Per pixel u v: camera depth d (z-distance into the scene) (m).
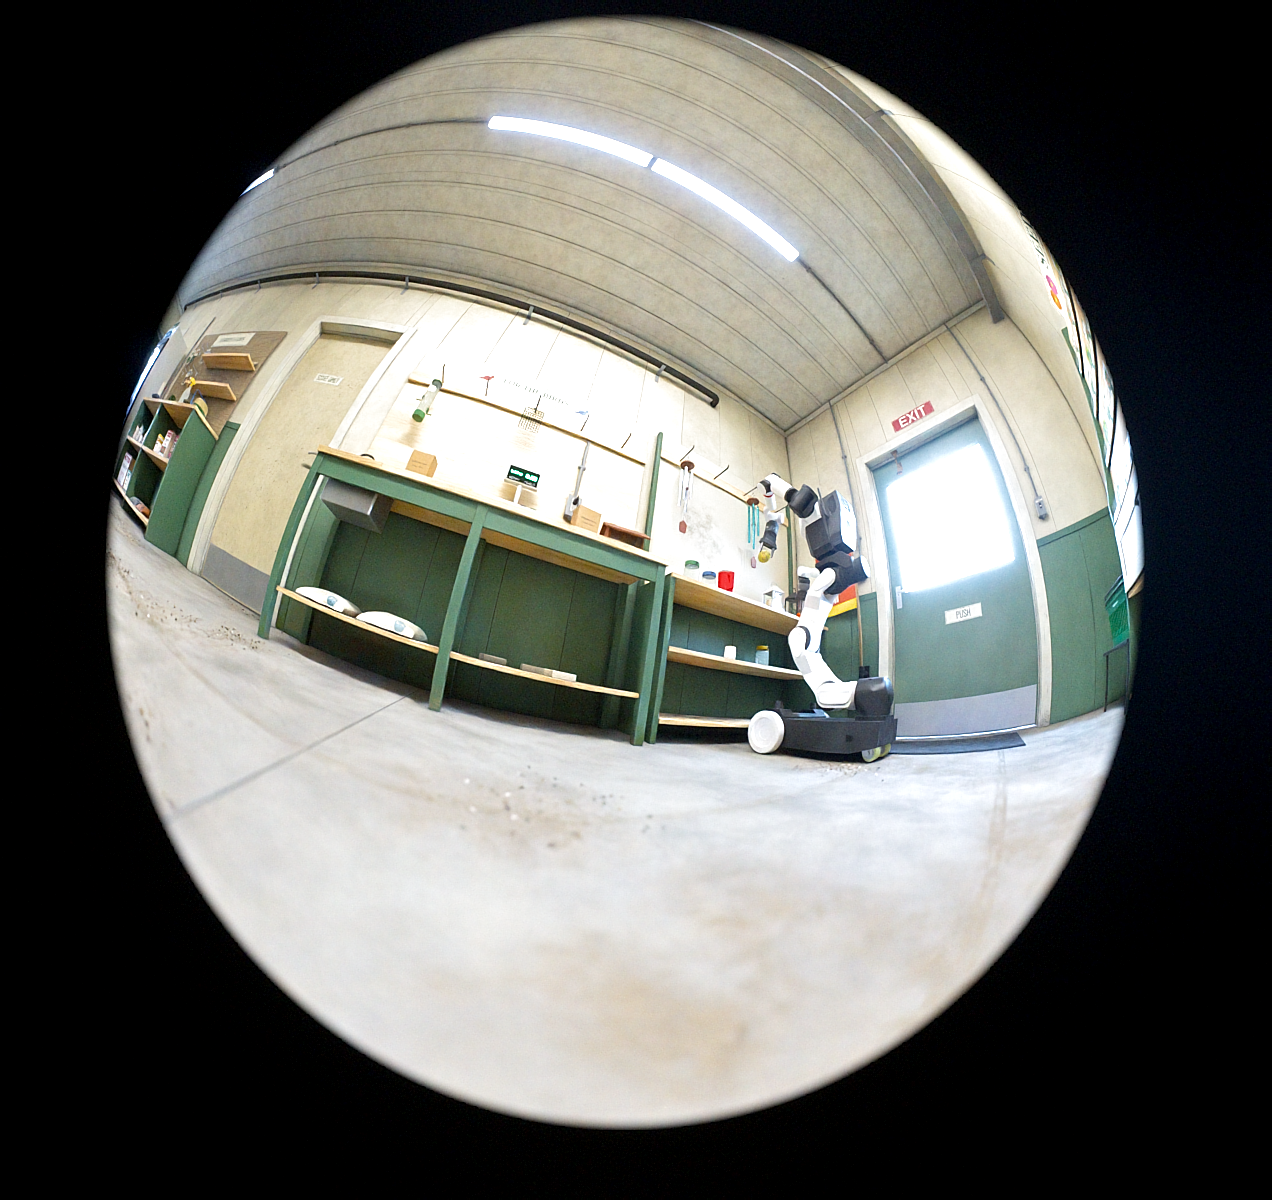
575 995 0.100
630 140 0.898
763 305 2.006
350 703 0.637
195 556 0.667
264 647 0.612
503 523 1.265
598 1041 0.056
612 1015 0.083
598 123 0.761
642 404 2.396
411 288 1.712
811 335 2.107
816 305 1.824
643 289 2.118
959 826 0.230
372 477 1.044
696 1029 0.065
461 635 1.460
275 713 0.316
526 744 0.930
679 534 2.210
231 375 0.795
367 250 1.395
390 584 1.395
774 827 0.463
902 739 1.470
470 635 1.535
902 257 1.033
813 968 0.103
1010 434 0.897
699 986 0.113
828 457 2.647
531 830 0.380
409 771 0.430
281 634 0.955
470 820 0.351
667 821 0.501
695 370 2.811
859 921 0.143
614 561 1.445
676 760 1.085
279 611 1.040
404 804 0.315
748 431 2.950
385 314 1.583
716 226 1.473
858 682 1.192
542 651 1.682
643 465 2.212
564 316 2.147
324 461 0.941
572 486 1.940
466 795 0.431
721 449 2.678
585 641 1.797
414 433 1.563
